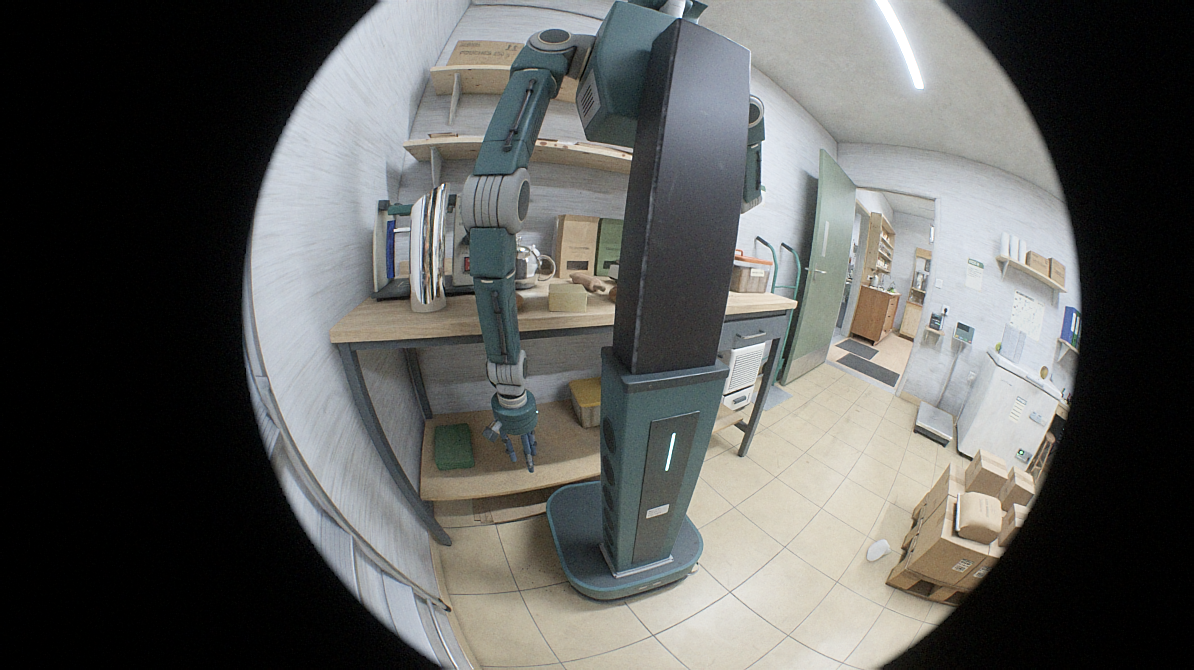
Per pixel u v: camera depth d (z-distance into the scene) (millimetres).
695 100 275
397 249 757
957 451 1030
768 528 894
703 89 274
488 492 703
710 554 779
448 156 739
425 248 442
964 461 887
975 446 842
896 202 4008
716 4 819
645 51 309
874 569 499
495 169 291
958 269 1453
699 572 692
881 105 1269
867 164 2134
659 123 274
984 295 1197
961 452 981
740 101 299
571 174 1122
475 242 320
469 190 283
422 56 364
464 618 240
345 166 245
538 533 764
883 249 3841
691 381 372
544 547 707
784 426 1684
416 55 318
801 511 968
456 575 411
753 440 1540
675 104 267
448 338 476
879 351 3415
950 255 1517
